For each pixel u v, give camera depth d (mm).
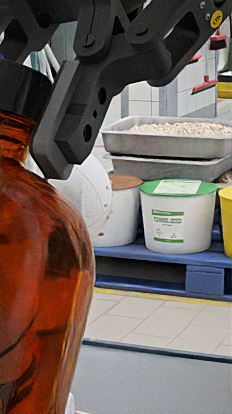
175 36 367
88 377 2788
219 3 366
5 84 331
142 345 2988
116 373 2814
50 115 339
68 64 350
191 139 3850
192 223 3581
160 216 3583
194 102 7330
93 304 3536
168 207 3560
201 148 3848
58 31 10120
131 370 2834
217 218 3991
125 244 3748
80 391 2694
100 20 355
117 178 3835
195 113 7370
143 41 343
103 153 6371
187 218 3569
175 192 3579
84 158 347
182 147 3875
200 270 3547
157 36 344
